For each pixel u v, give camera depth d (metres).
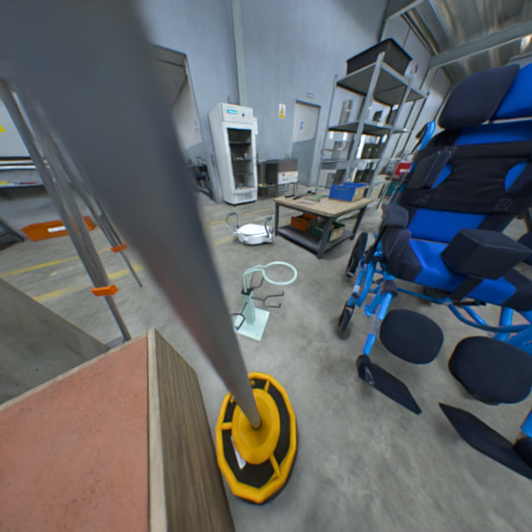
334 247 1.634
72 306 1.057
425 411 0.564
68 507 0.210
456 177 0.608
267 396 0.470
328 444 0.507
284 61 3.050
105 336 0.860
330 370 0.684
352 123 1.499
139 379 0.333
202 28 2.222
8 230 1.954
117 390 0.318
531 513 0.399
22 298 0.493
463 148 0.576
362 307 0.966
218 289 0.074
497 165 0.550
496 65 7.116
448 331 0.816
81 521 0.201
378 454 0.486
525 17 4.445
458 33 5.137
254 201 3.563
